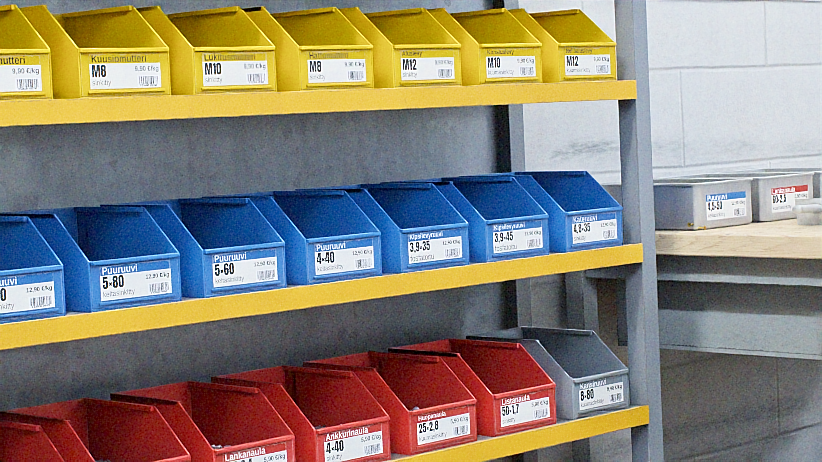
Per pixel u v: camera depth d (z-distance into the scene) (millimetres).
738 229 3422
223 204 2854
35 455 2577
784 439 4195
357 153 3281
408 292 2911
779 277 3291
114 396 2839
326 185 3233
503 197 3224
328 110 2794
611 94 3238
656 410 3339
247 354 3118
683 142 3934
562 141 3673
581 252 3189
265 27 2822
